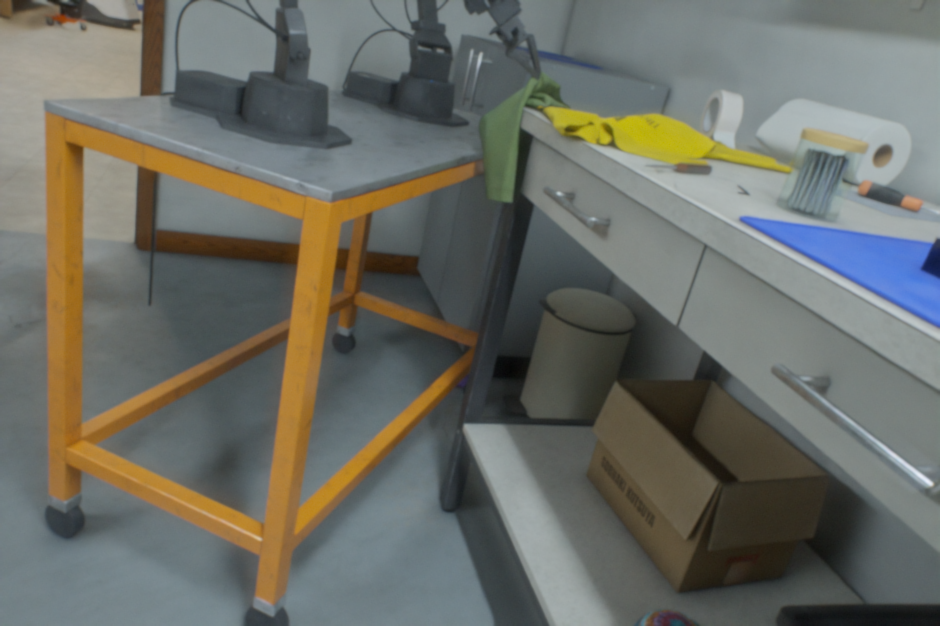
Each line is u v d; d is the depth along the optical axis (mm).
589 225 991
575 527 1295
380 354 2259
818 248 698
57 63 5436
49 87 4659
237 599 1296
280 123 1130
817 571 1330
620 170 942
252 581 1340
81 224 1134
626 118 1151
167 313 2216
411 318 2083
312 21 2460
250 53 2448
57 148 1065
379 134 1348
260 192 966
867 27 1417
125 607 1233
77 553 1316
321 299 994
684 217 803
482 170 1459
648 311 2047
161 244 2621
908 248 797
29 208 2748
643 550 1278
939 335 521
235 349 1685
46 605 1208
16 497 1409
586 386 1955
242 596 1304
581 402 1973
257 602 1198
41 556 1294
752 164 1178
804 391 605
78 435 1277
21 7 7764
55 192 1091
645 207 934
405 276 2924
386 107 1605
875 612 933
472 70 2334
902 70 1335
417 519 1590
